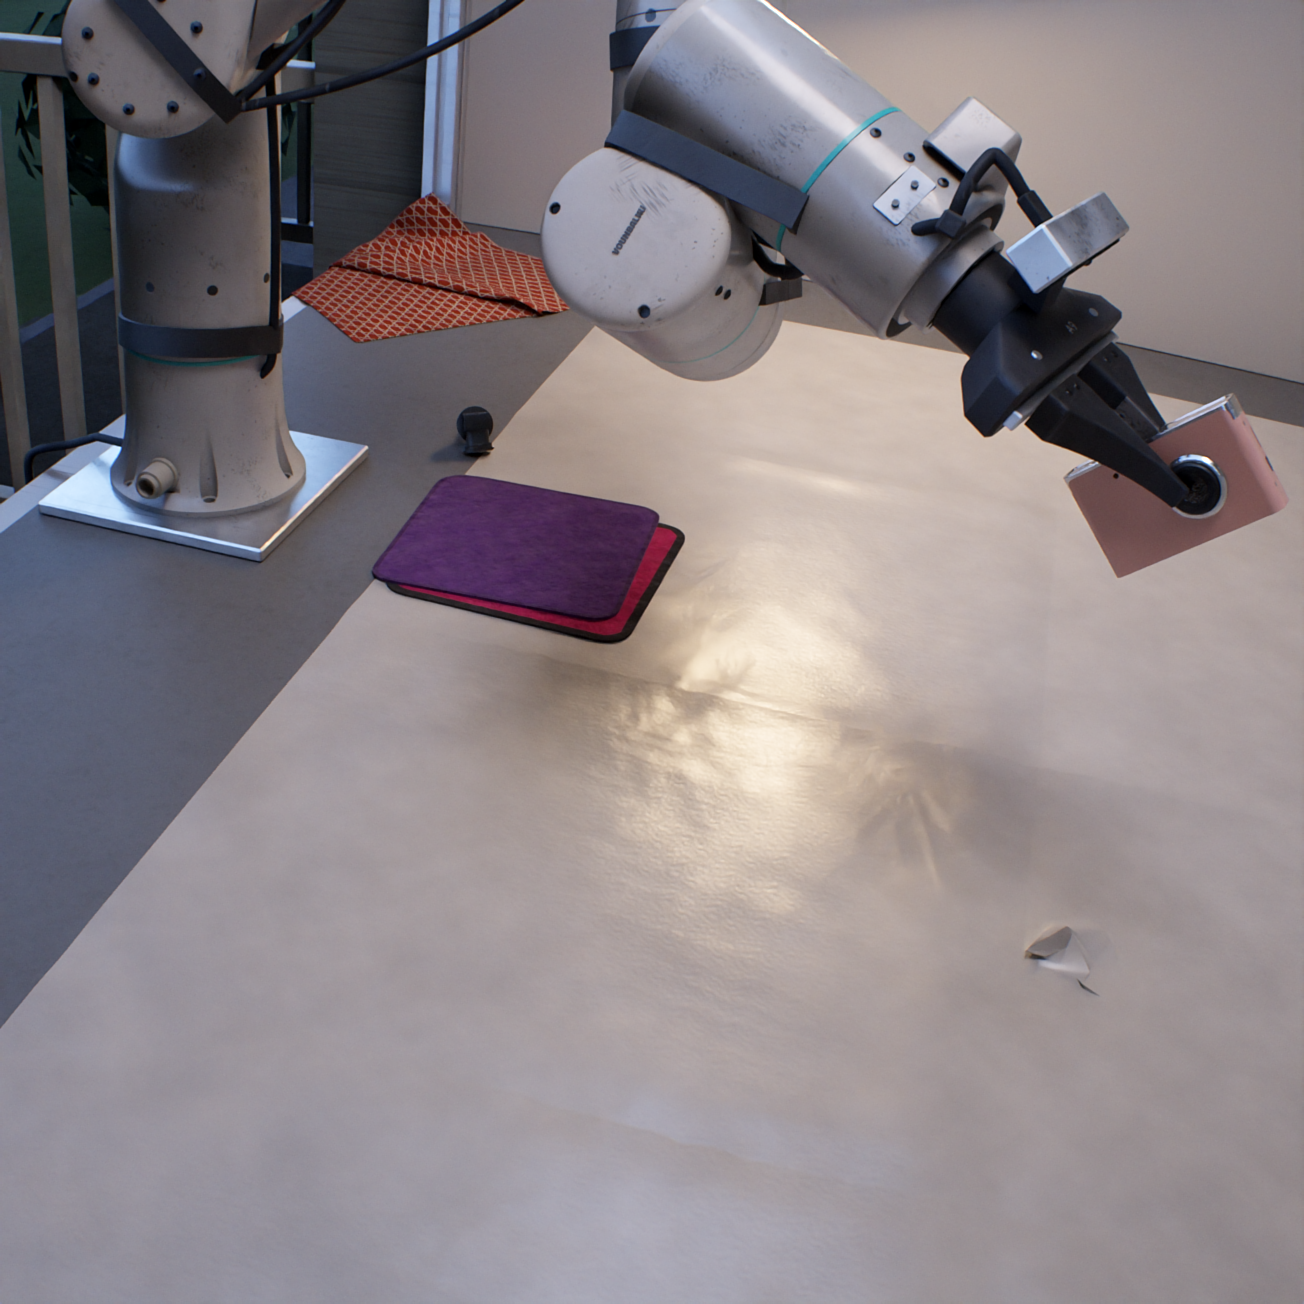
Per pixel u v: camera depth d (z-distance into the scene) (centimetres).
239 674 100.5
